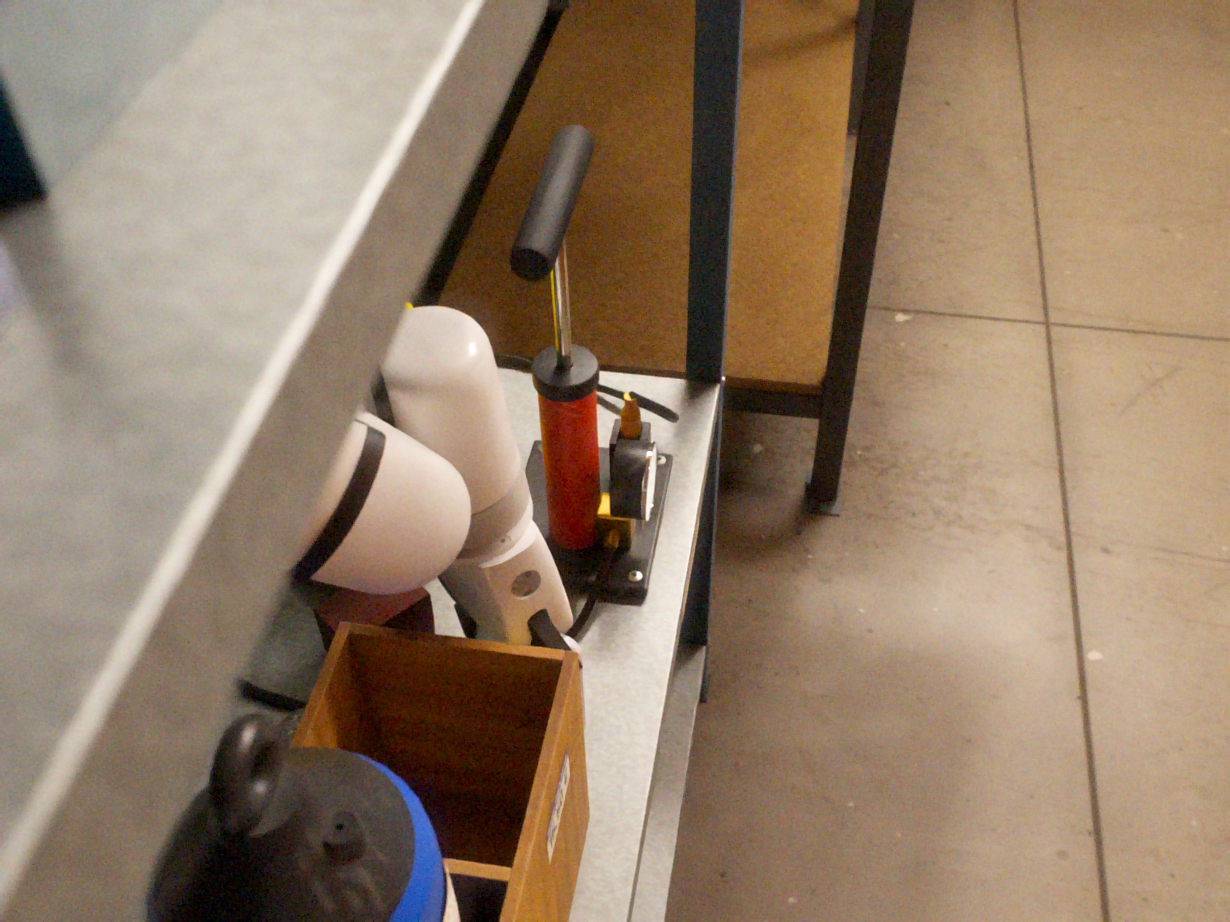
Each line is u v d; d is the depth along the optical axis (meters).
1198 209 2.340
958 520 1.817
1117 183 2.404
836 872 1.447
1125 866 1.445
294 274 0.192
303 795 0.481
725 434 1.950
